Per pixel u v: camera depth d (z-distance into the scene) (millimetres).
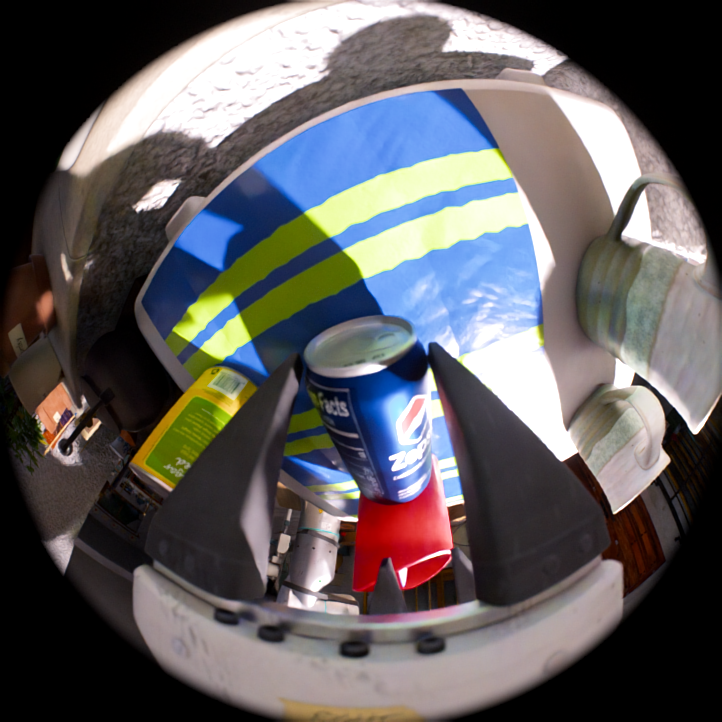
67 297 55
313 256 105
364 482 116
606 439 107
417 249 100
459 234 93
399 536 113
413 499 137
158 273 104
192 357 145
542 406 156
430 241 97
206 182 136
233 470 51
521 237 88
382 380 77
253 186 82
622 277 52
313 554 397
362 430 85
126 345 161
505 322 117
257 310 122
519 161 63
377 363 75
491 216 85
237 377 144
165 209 125
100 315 151
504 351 128
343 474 217
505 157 64
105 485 347
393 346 90
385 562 76
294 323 126
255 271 109
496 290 107
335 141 69
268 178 80
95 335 168
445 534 118
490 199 80
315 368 82
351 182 82
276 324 127
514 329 119
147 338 138
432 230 94
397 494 118
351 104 56
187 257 101
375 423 83
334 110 59
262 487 53
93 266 83
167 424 91
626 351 61
